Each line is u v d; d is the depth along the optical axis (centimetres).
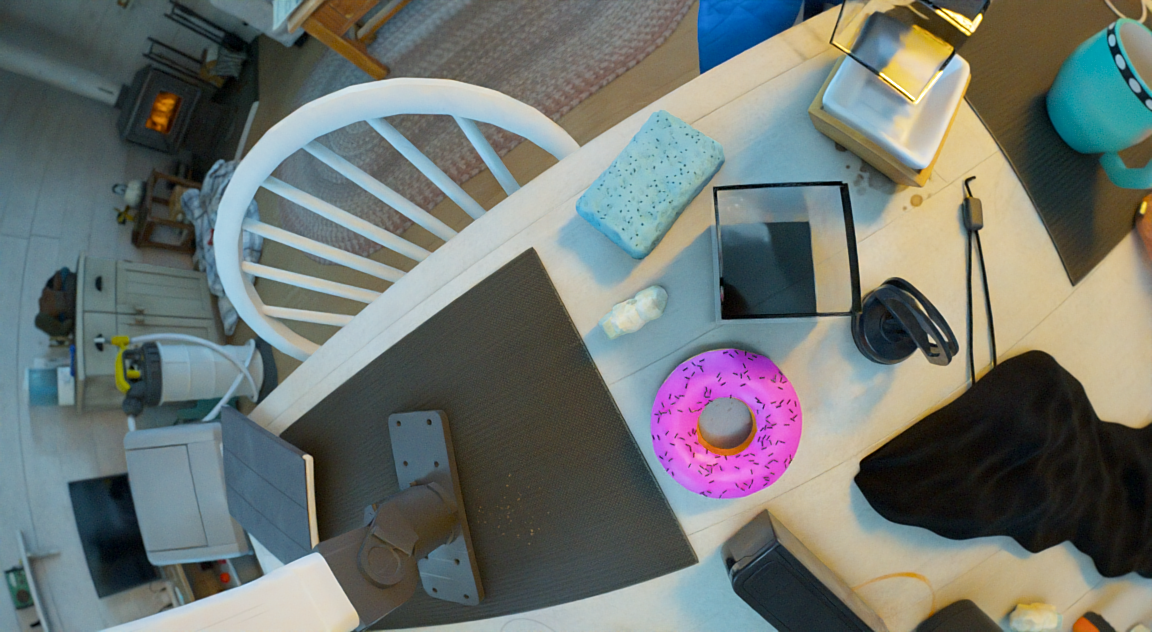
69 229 122.0
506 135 120.8
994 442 17.0
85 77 113.9
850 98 22.2
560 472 30.1
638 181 27.0
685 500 27.0
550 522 30.0
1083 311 16.4
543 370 31.1
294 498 36.2
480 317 33.2
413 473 33.6
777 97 26.3
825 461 23.8
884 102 21.5
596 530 28.7
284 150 26.0
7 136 79.9
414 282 36.3
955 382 20.8
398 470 34.2
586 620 28.6
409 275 36.6
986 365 19.9
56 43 96.9
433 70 135.4
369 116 27.3
